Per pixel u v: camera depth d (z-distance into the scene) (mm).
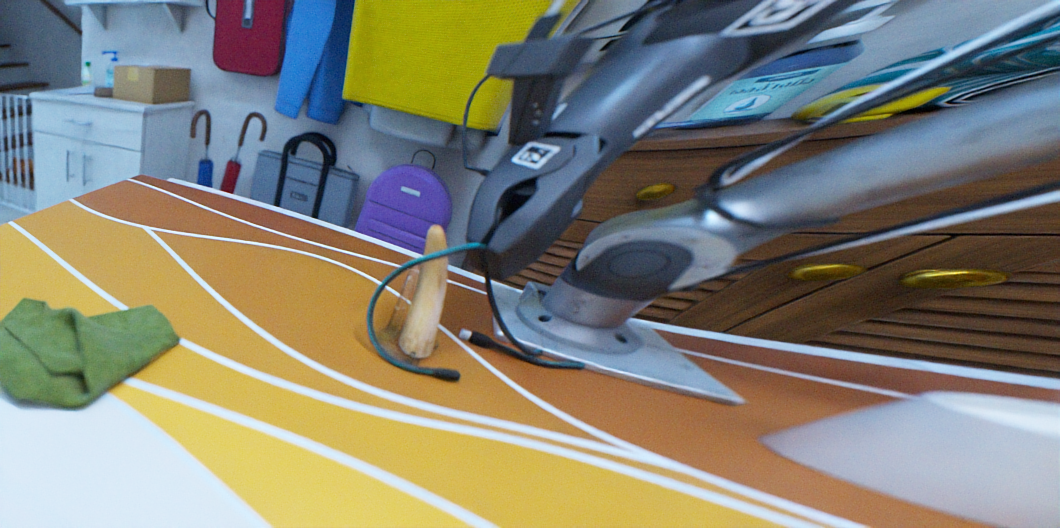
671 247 350
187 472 302
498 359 408
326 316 470
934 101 743
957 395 301
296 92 1392
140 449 318
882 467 300
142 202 740
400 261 600
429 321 391
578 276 391
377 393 368
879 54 881
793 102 916
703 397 365
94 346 372
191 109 1787
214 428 336
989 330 776
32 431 329
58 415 344
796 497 291
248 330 445
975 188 731
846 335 818
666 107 329
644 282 360
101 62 1980
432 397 361
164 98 1634
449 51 959
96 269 541
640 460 302
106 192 777
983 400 302
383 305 494
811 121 779
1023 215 731
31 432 328
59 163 1920
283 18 1337
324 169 1453
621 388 372
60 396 345
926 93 722
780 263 802
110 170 1761
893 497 301
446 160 1268
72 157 1858
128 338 413
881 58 882
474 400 356
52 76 3710
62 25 3405
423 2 951
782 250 796
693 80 325
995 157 313
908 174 321
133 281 520
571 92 364
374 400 360
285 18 1349
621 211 852
